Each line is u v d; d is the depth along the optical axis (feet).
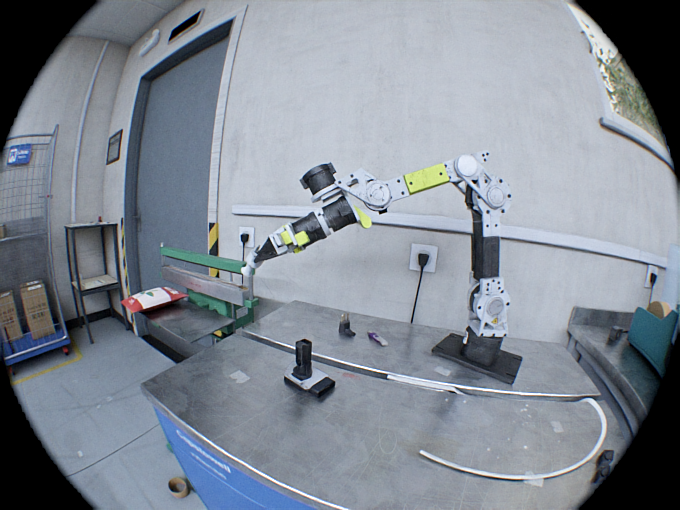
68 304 4.627
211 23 3.083
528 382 1.296
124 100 4.611
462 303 2.380
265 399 1.207
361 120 2.497
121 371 3.898
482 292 1.480
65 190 4.247
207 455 0.960
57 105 3.079
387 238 2.593
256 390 1.271
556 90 1.614
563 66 1.482
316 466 0.817
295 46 2.627
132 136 4.506
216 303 2.576
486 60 1.860
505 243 2.136
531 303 2.088
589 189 1.673
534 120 1.807
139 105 4.404
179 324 2.017
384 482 0.740
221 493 1.067
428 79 2.148
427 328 2.229
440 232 2.377
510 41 1.681
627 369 0.901
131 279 5.148
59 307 3.350
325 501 0.650
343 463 0.840
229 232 3.420
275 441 0.930
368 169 2.558
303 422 1.072
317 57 2.549
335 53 2.459
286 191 2.967
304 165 2.829
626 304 1.560
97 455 1.772
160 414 1.105
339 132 2.611
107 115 4.898
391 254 2.601
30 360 2.549
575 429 0.760
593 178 1.631
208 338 4.476
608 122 1.334
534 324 2.091
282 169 2.947
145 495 1.600
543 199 1.916
